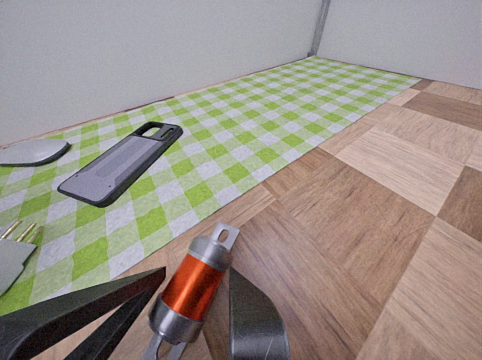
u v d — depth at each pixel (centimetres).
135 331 11.1
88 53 27.1
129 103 35.1
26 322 5.0
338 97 34.7
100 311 6.8
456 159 21.0
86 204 18.3
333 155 22.6
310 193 18.4
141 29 29.2
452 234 14.6
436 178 19.1
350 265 13.3
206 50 37.8
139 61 31.8
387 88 36.9
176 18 31.1
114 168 20.5
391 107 31.3
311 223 15.9
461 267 12.9
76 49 26.1
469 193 17.5
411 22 38.1
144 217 16.8
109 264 13.9
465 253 13.6
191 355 10.3
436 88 36.4
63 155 24.7
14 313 5.4
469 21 32.1
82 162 23.4
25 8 21.4
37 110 27.6
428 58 38.7
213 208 17.2
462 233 14.7
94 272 13.5
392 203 17.1
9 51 22.6
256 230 15.7
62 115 29.9
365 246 14.3
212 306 11.9
